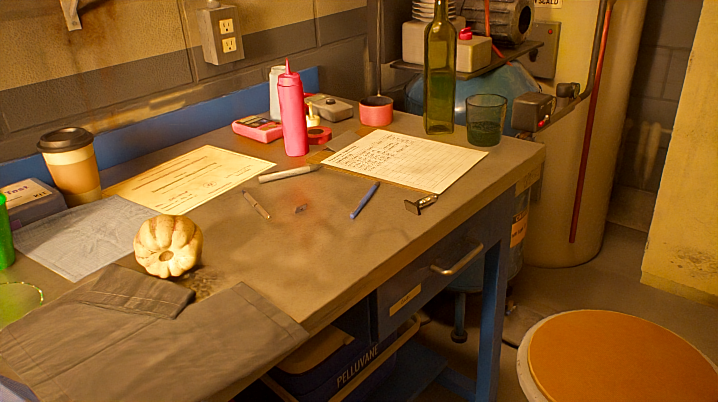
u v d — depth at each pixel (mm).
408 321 2083
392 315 972
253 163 1191
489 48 1548
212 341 704
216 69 1356
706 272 2016
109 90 1176
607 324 1132
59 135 1011
